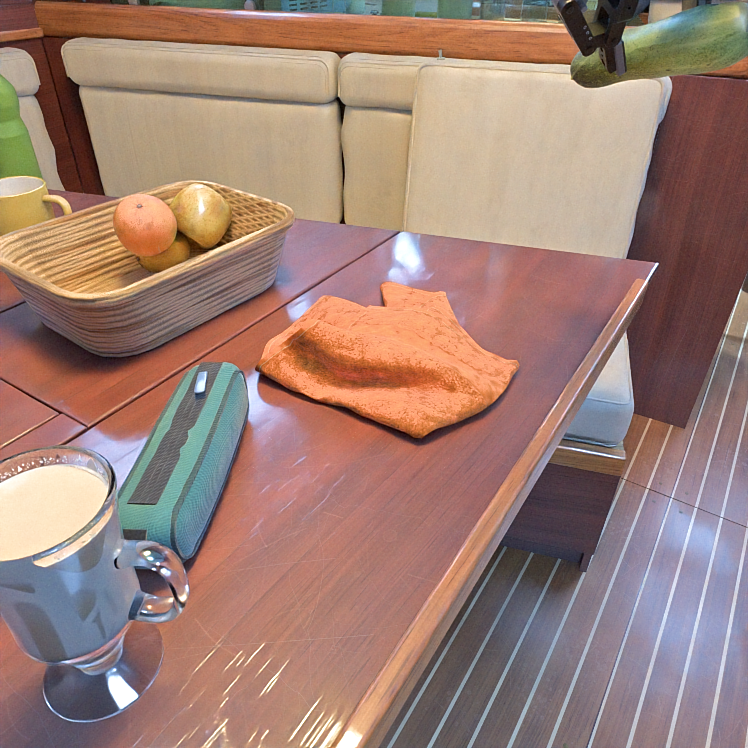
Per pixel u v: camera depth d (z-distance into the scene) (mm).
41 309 648
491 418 568
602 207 1213
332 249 868
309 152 1473
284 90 1391
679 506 1435
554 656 1131
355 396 565
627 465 1545
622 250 1242
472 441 542
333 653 380
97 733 340
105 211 752
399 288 739
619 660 1127
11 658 374
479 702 1061
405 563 436
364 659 377
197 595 412
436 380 564
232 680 366
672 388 1622
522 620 1190
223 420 489
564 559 1307
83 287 746
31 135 1562
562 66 1168
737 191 1321
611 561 1306
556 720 1039
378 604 409
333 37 1395
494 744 1006
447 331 624
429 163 1270
